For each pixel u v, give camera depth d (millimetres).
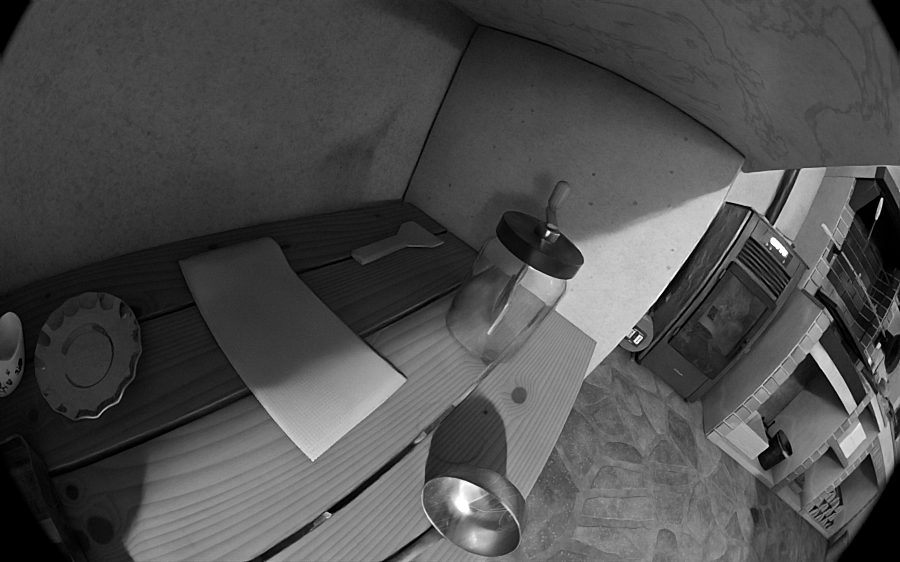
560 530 526
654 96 380
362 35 371
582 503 609
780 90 119
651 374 1273
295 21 283
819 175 810
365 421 251
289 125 384
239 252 318
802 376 938
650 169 416
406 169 664
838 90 51
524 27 413
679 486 704
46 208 117
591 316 524
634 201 443
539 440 301
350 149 508
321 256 418
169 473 121
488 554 156
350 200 588
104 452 89
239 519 127
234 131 320
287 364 257
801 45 58
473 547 168
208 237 340
